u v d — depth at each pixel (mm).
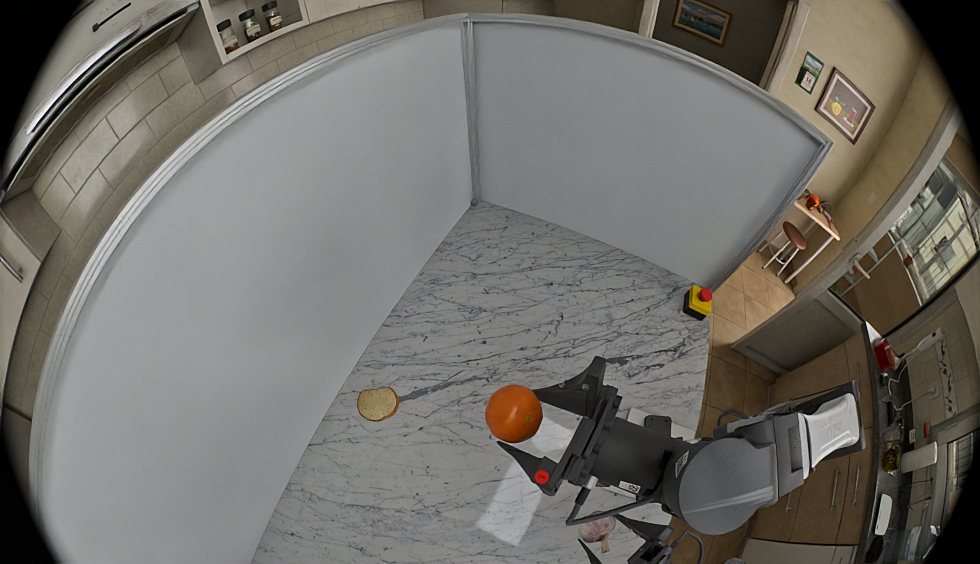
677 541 227
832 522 319
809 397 837
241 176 236
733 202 489
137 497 113
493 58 495
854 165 766
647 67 374
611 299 718
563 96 514
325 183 371
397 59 359
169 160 132
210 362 266
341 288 503
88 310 81
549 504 480
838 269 622
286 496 459
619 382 607
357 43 262
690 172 504
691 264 701
